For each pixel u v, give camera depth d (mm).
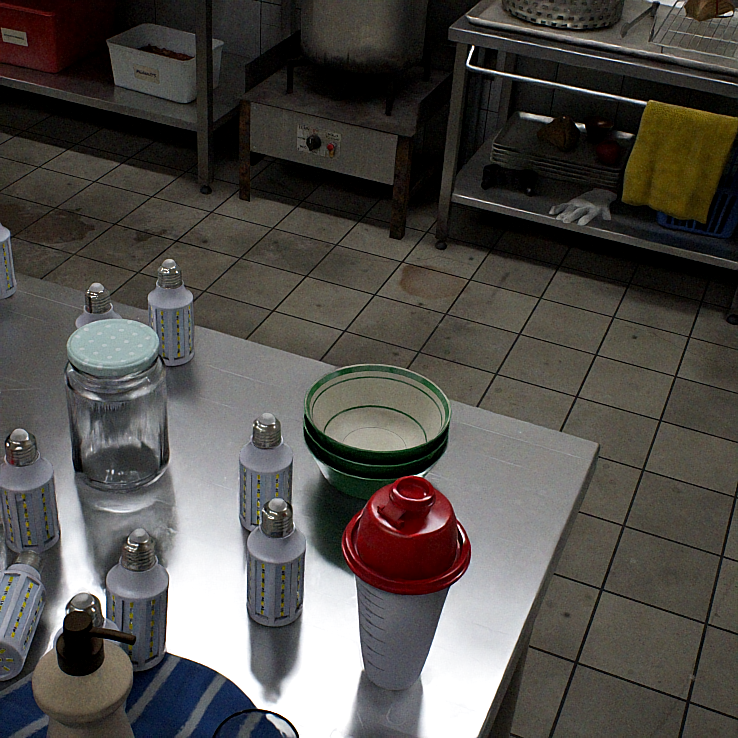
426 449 1098
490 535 1117
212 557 1067
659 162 2829
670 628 2147
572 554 2293
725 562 2304
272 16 3767
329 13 3138
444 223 3241
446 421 1111
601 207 3155
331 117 3209
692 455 2583
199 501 1129
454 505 1149
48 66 3581
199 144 3388
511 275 3196
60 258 3107
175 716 917
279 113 3257
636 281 3215
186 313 1283
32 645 968
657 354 2915
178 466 1170
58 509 1106
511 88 3515
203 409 1251
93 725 789
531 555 1098
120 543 1074
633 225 3110
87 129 3804
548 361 2855
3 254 1379
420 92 3408
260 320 2921
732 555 2322
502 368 2816
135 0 3935
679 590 2230
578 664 2061
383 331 2917
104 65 3687
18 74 3577
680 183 2826
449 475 1187
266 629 1000
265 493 1066
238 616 1010
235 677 955
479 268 3216
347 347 2847
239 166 3404
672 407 2730
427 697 951
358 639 997
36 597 963
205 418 1238
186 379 1294
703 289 3203
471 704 948
